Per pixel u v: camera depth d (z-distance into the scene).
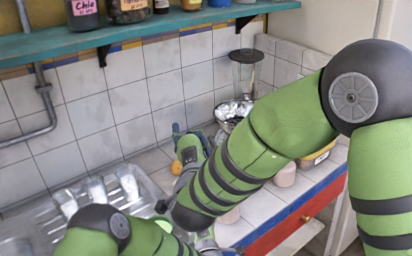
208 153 0.719
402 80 0.259
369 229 0.279
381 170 0.264
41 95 0.839
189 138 0.635
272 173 0.386
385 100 0.257
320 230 1.560
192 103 1.334
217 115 1.007
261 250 1.047
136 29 0.804
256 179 0.381
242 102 1.068
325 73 0.295
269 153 0.351
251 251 0.996
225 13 1.016
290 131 0.317
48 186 0.942
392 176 0.260
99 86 0.984
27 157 0.860
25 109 0.814
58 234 0.822
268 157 0.355
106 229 0.435
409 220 0.260
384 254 0.273
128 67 1.046
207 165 0.416
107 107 1.034
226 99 1.481
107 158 1.099
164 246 0.565
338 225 1.650
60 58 0.848
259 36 1.437
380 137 0.261
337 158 1.315
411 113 0.266
